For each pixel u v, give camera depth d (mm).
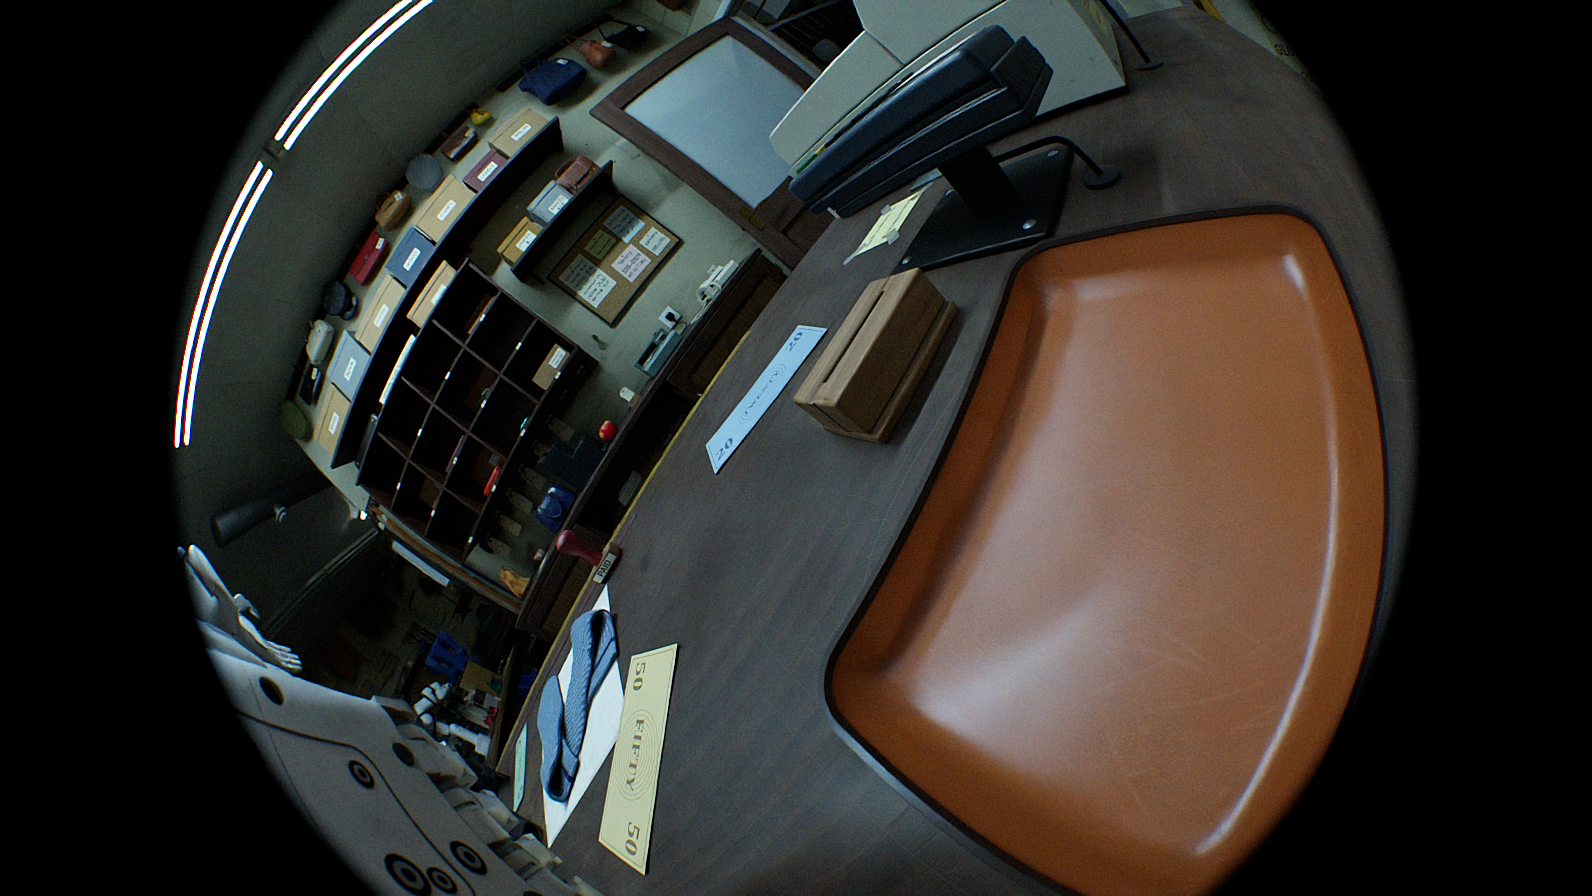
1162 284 81
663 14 1379
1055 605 71
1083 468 84
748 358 425
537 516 1446
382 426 1046
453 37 569
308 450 912
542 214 1324
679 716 152
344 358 907
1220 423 54
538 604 1324
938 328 168
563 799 163
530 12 830
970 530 100
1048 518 85
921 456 142
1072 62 140
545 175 1430
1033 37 141
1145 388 77
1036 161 178
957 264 199
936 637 90
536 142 1209
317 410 943
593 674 249
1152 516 62
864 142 171
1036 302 121
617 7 1289
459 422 1236
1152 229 75
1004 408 111
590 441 1495
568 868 110
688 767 124
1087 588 67
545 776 174
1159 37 108
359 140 536
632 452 1828
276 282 445
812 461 200
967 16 157
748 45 1427
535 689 395
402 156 909
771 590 163
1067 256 108
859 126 163
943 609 94
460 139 1090
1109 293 100
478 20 600
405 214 1084
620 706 197
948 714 73
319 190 471
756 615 160
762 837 80
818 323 316
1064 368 104
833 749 91
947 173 182
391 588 2930
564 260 1555
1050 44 138
